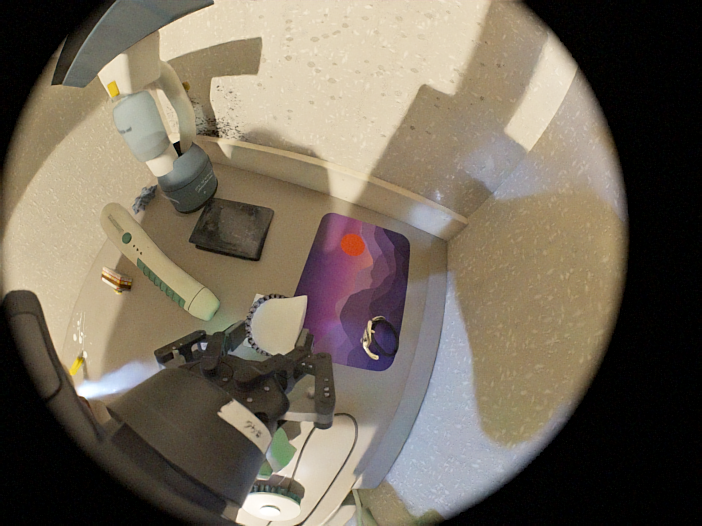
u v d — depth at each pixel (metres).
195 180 0.251
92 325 0.159
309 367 0.124
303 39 0.136
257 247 0.254
